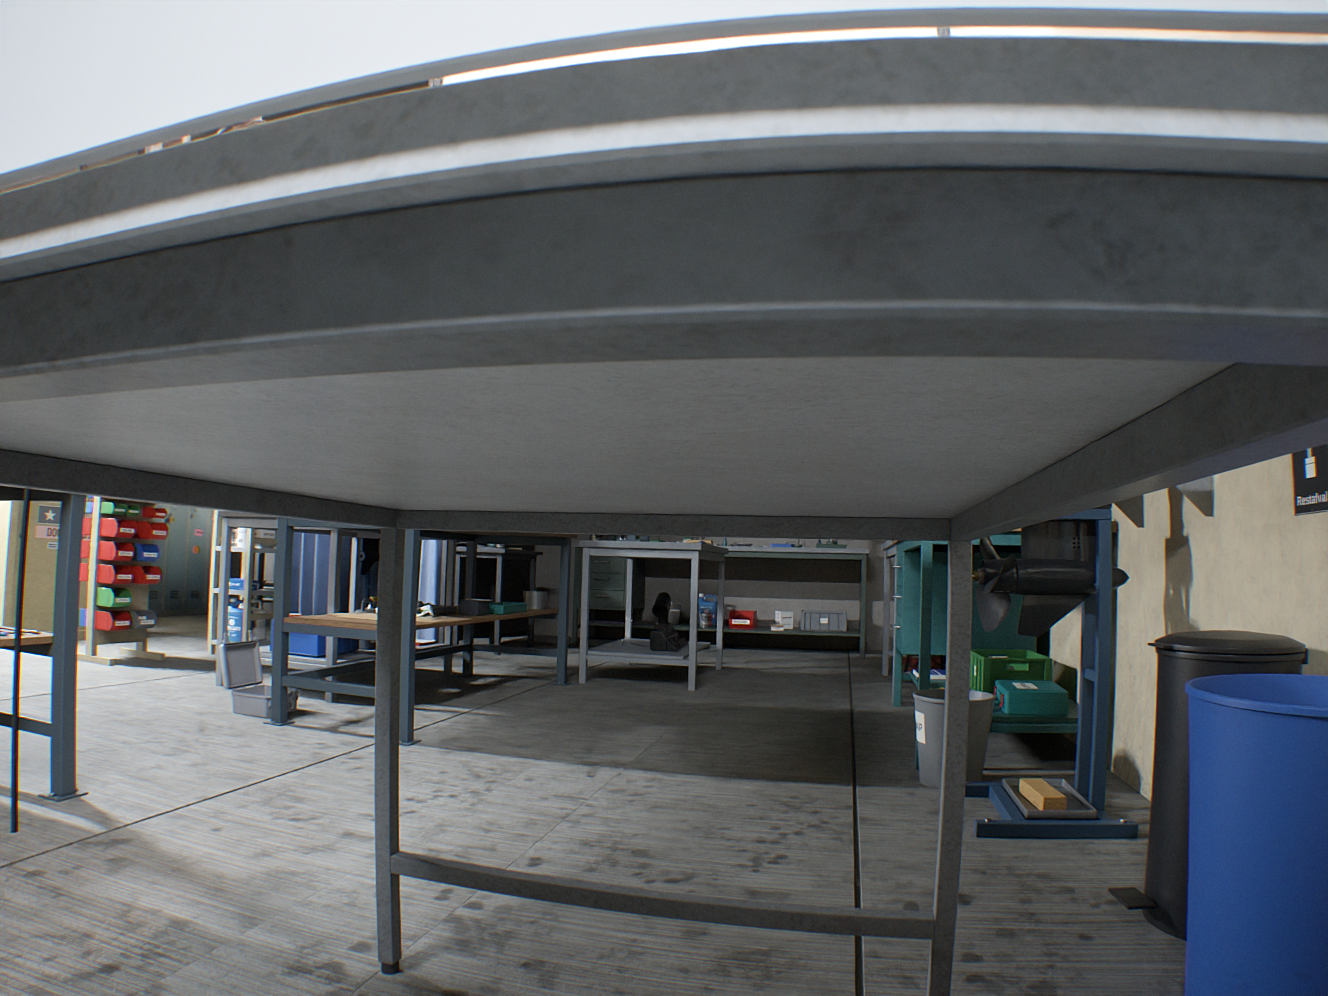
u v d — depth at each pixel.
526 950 1.341
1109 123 0.128
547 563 7.956
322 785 2.265
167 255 0.183
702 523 1.164
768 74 0.142
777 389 0.345
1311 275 0.127
